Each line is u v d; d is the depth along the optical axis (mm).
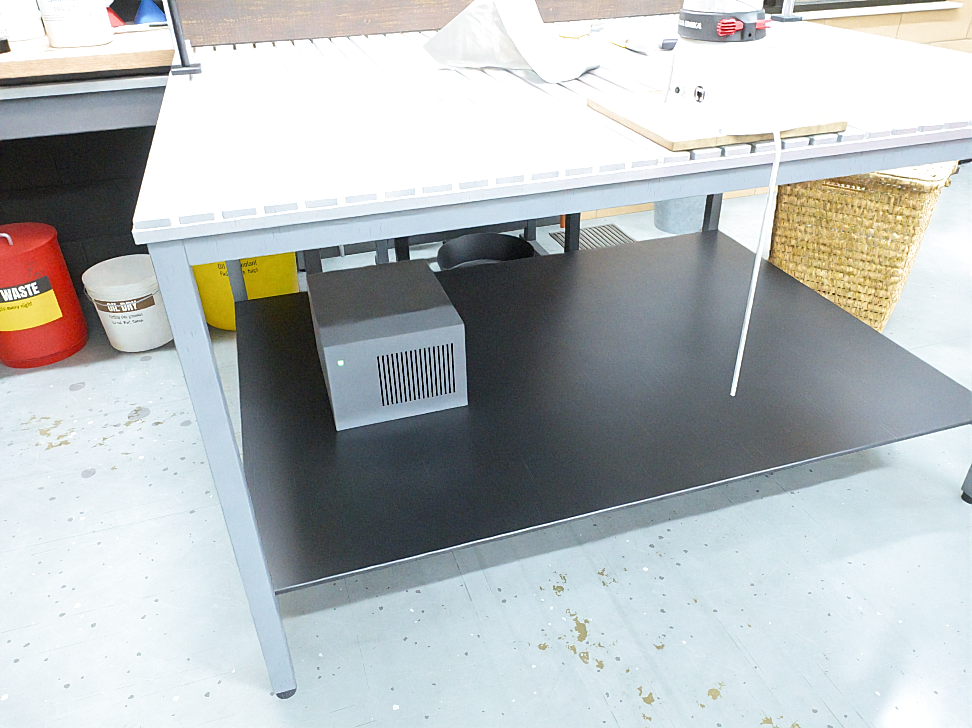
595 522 1685
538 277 2244
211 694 1338
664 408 1659
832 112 1171
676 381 1750
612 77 1430
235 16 1832
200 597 1526
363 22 1925
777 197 2262
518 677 1354
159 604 1513
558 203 993
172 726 1288
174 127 1178
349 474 1490
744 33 1025
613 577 1548
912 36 3317
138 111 1954
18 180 2487
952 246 2936
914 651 1383
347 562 1292
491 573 1564
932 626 1429
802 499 1734
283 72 1542
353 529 1360
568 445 1554
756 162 1043
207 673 1375
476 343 1919
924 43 3356
